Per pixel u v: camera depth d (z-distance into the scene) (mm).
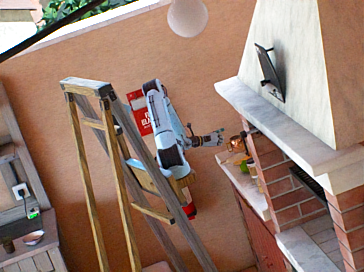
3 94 4362
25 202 4603
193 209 4717
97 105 4572
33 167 4511
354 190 2474
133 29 4496
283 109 2916
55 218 4455
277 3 2984
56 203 4682
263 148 3536
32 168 4511
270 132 2764
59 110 4534
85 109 3874
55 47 4431
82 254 4805
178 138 4234
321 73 2545
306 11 2679
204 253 3851
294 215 3661
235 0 4574
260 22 3198
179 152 3832
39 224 4408
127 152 4043
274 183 3594
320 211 3685
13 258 4092
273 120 2865
